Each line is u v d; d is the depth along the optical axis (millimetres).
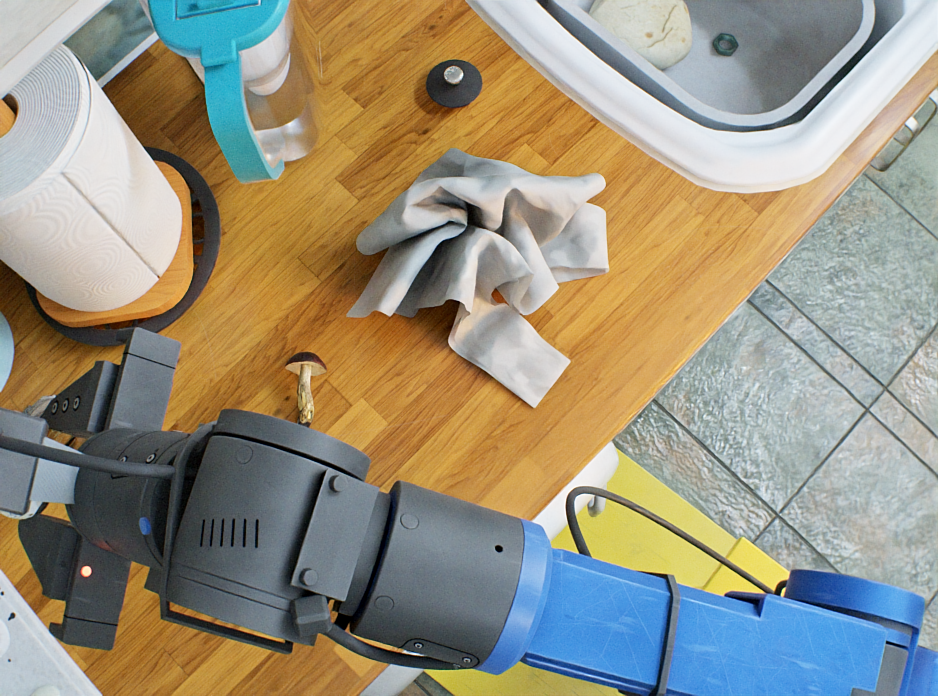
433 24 917
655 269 850
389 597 310
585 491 545
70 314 807
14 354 834
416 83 900
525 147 881
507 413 818
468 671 1613
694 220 862
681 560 1659
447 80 869
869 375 1758
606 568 343
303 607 299
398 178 874
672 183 871
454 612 313
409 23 918
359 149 882
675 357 829
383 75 902
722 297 843
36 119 607
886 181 1859
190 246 831
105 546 388
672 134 866
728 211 864
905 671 404
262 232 862
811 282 1804
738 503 1698
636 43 1066
